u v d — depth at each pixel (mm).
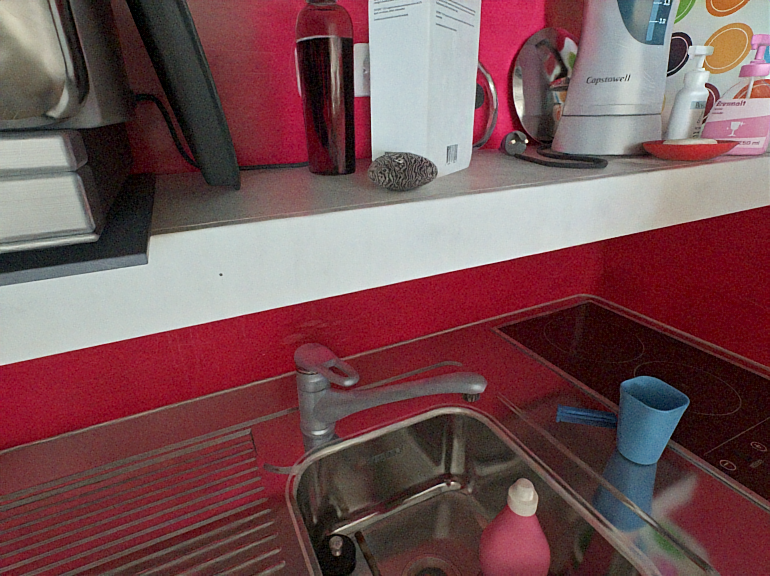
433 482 701
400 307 814
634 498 501
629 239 920
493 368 756
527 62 711
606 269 985
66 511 515
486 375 737
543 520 557
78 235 199
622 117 587
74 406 620
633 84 572
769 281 709
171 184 481
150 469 574
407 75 416
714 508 486
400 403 681
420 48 400
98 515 510
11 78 155
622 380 707
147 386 656
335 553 595
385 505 666
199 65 279
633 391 561
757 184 576
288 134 613
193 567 447
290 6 557
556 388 698
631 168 500
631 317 911
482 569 488
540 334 855
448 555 604
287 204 360
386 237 355
